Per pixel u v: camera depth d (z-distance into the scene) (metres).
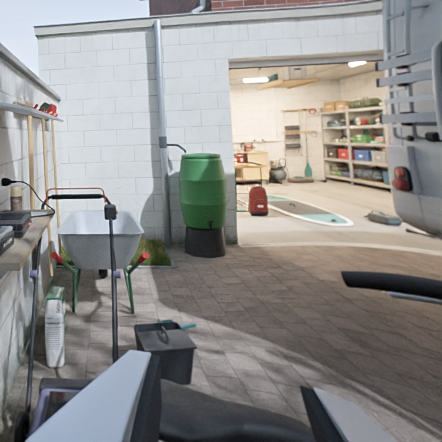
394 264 3.892
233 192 4.699
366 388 2.172
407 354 2.517
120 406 0.066
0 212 1.749
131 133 4.882
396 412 2.081
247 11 4.728
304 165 9.933
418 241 4.693
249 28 4.746
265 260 4.004
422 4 3.061
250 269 3.769
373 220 5.463
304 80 6.206
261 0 4.739
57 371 2.249
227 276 3.623
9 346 2.112
